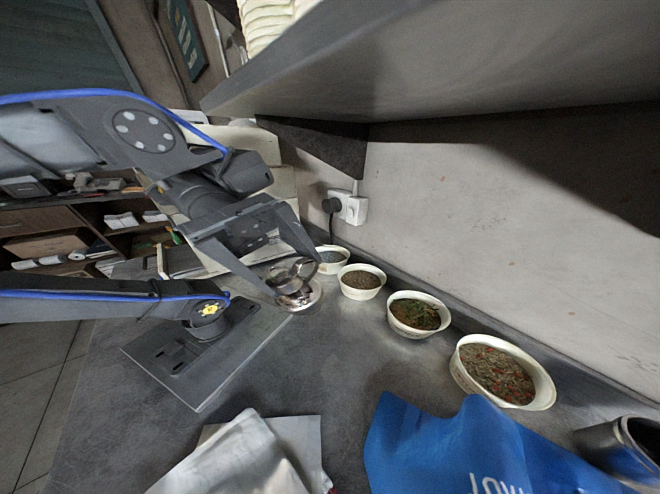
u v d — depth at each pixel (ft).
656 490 0.716
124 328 1.302
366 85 0.426
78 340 3.788
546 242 0.822
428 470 0.637
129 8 3.913
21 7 3.307
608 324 0.786
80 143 0.478
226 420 0.880
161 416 0.889
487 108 0.674
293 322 1.363
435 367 1.100
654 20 0.194
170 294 0.855
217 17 2.052
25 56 3.548
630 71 0.326
